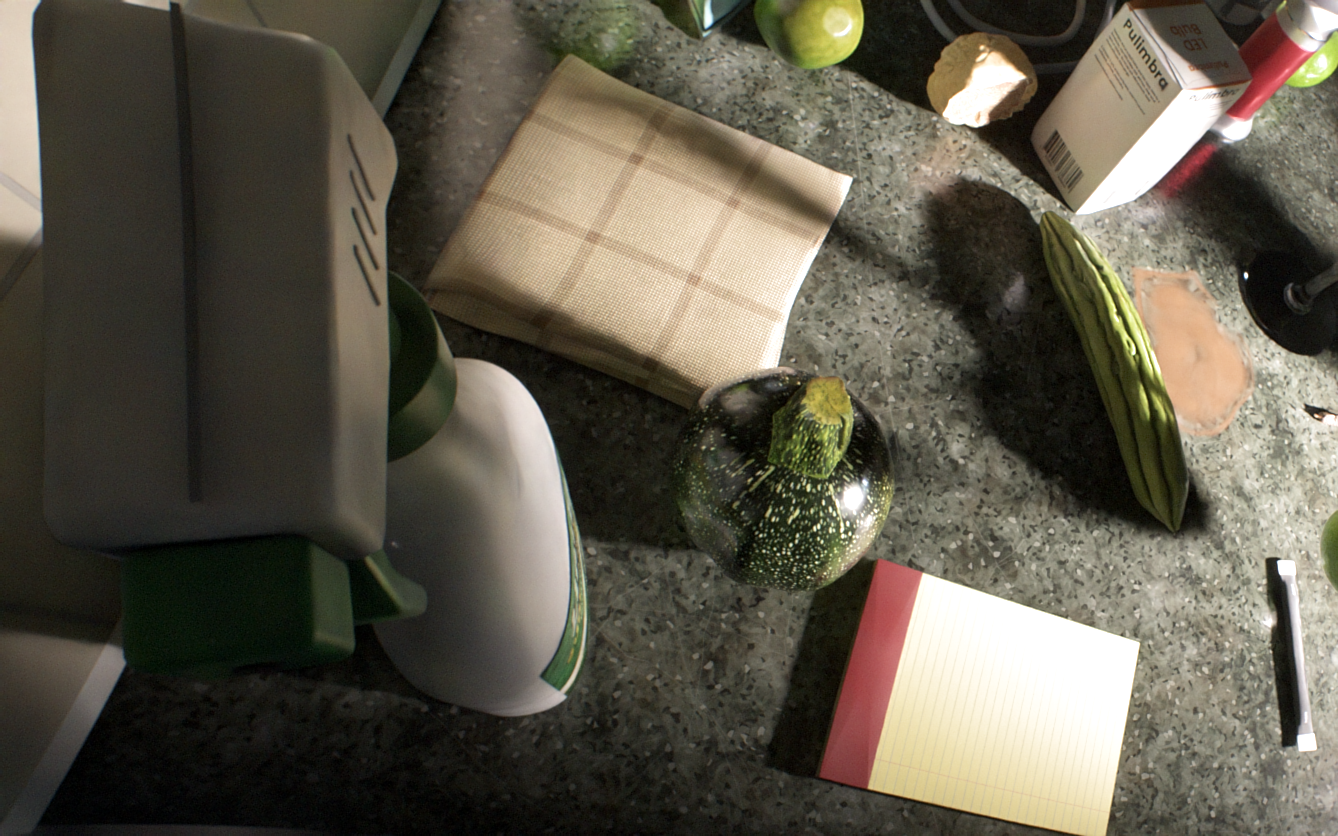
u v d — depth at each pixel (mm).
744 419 296
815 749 359
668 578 348
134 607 79
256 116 94
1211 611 474
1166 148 460
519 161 347
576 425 344
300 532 88
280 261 91
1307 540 520
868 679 369
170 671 81
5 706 223
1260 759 465
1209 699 459
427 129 340
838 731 358
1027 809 388
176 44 91
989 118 467
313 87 99
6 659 219
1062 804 397
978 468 429
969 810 376
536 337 340
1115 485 464
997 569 420
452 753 294
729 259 389
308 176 95
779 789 348
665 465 358
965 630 396
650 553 347
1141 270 509
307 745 273
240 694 268
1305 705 480
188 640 80
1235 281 548
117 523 78
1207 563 480
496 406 194
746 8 426
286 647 84
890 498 341
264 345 88
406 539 171
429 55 347
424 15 345
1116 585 449
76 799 250
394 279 131
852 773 356
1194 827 435
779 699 357
